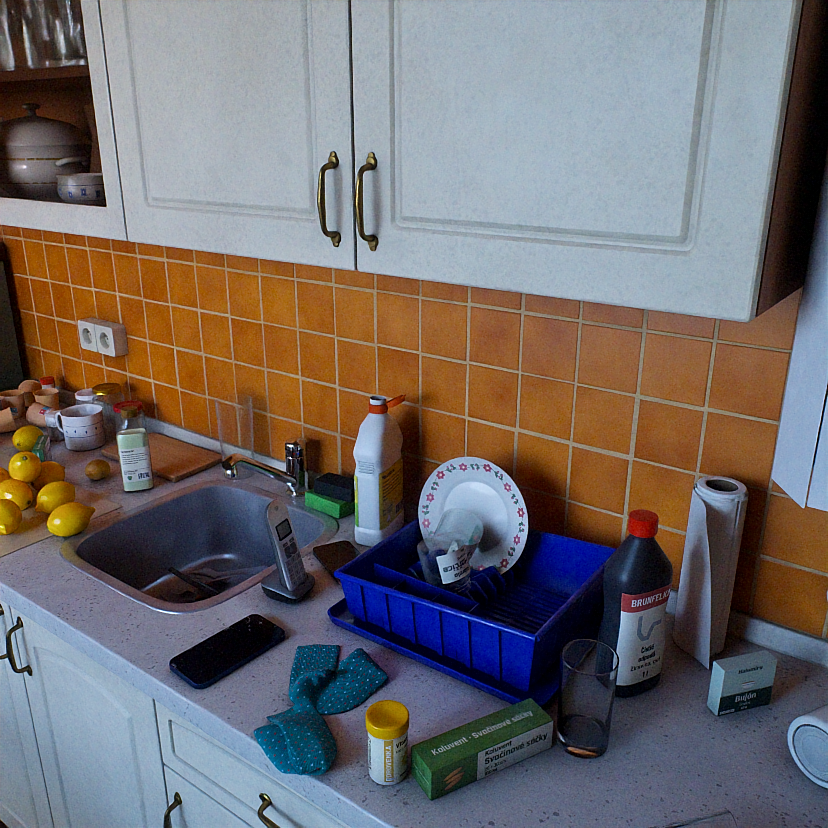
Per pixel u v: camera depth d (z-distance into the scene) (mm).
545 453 1305
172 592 1584
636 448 1205
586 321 1198
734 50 710
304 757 914
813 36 733
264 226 1124
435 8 874
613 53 774
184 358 1821
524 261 893
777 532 1111
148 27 1155
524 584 1272
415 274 989
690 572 1100
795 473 846
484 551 1282
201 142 1154
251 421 1739
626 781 911
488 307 1295
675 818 862
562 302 1212
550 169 845
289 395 1641
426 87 908
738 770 927
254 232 1140
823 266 789
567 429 1268
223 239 1183
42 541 1442
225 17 1061
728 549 1070
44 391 2090
